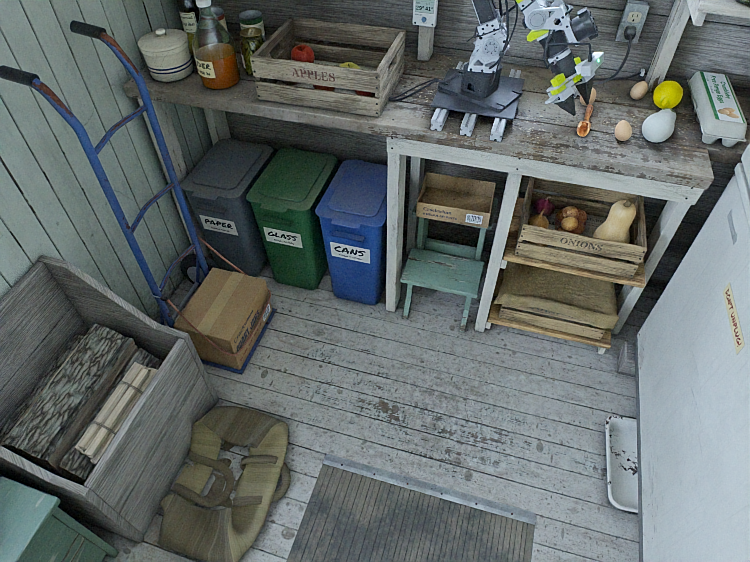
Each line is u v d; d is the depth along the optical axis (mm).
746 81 1535
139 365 1483
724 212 1362
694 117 1462
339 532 1567
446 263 2016
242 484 1664
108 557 1527
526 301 1866
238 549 1487
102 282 1772
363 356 1989
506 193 1549
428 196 1950
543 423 1797
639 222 1654
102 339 1551
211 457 1709
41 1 1320
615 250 1596
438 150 1488
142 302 2014
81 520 1584
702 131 1357
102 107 1604
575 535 1553
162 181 1974
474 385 1900
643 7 1443
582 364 1952
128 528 1471
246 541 1509
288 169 1986
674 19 1396
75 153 1541
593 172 1394
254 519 1570
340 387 1904
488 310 1950
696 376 1322
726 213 1348
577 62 1395
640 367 1768
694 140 1386
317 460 1721
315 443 1761
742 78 1532
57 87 1428
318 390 1895
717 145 1370
